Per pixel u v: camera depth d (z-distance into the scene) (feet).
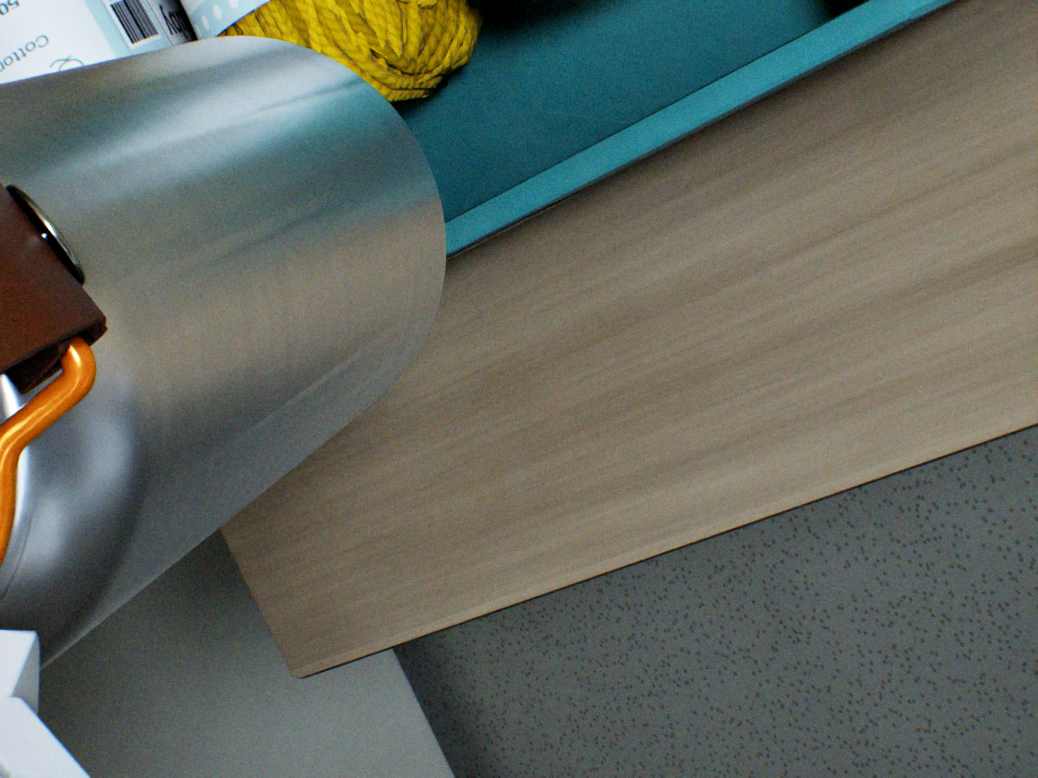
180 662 6.812
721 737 6.734
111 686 6.662
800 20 2.111
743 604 6.527
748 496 2.347
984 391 2.143
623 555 2.474
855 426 2.242
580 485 2.479
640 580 6.731
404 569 2.683
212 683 6.856
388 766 7.141
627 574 6.754
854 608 6.298
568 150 2.319
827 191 2.177
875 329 2.193
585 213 2.358
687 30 2.189
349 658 2.794
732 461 2.346
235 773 6.825
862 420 2.235
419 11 2.203
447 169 2.423
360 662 7.177
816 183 2.181
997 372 2.128
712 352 2.317
